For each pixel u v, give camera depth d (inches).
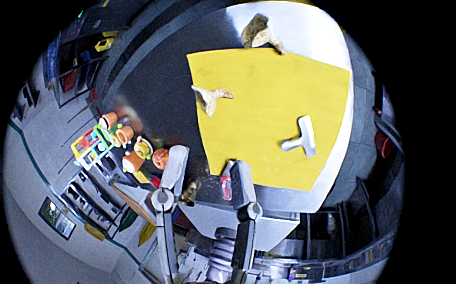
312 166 6.64
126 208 105.02
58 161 42.76
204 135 9.44
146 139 12.98
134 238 104.55
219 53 4.33
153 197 2.14
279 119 5.92
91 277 41.82
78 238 53.87
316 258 26.97
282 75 3.88
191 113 8.40
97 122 71.77
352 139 16.24
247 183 3.00
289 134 6.23
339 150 4.42
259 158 8.77
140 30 16.59
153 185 21.52
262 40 2.28
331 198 36.87
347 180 25.69
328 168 5.84
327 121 3.97
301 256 32.33
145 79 7.08
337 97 2.50
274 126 6.43
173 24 15.48
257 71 4.41
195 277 61.56
